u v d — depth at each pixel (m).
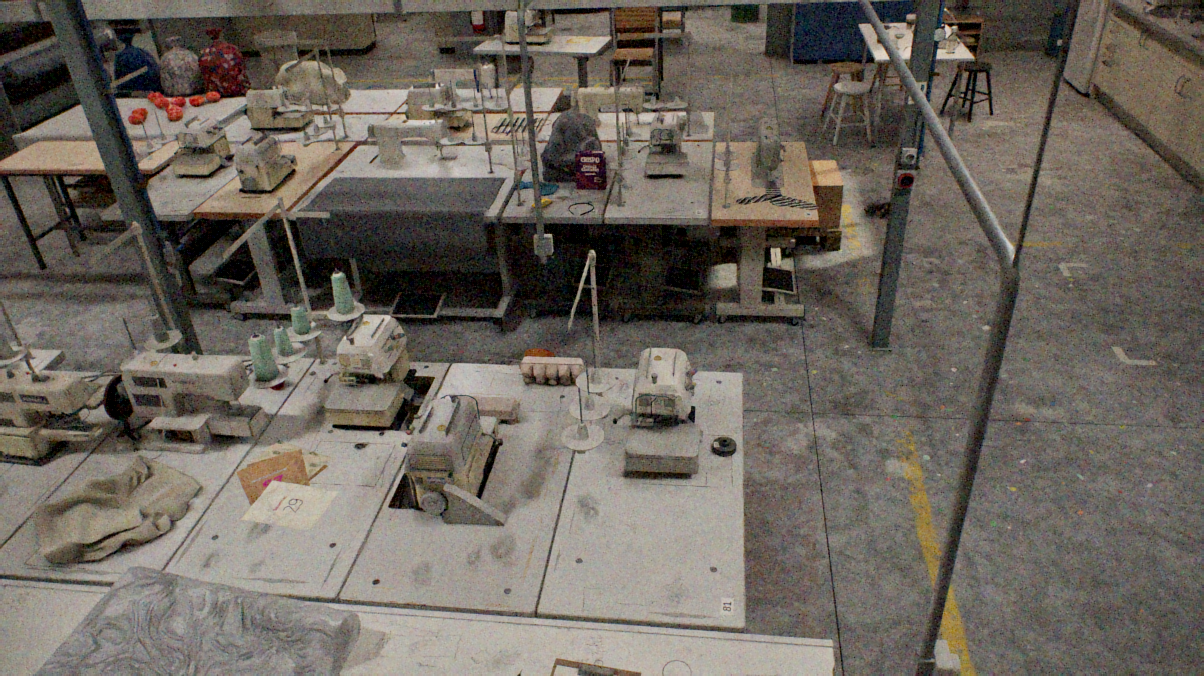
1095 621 3.233
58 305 5.730
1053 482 3.865
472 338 5.128
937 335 4.909
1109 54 7.779
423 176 5.284
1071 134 7.430
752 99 8.667
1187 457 3.959
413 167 5.420
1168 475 3.866
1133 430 4.136
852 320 5.088
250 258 6.183
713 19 11.636
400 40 11.510
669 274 5.401
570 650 2.310
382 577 2.544
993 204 6.329
